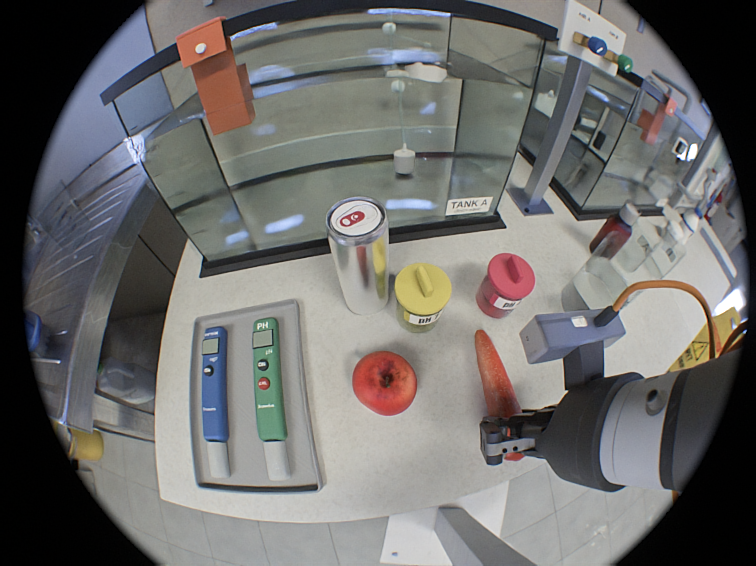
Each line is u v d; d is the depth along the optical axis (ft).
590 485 0.267
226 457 0.721
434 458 0.767
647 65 1.096
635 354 0.908
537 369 0.929
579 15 0.456
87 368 0.512
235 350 0.973
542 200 1.501
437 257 1.249
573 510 1.977
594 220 1.447
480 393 0.893
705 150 0.946
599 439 0.282
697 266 1.240
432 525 2.157
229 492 0.613
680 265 1.241
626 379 0.326
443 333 1.034
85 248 0.789
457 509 2.227
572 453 0.321
